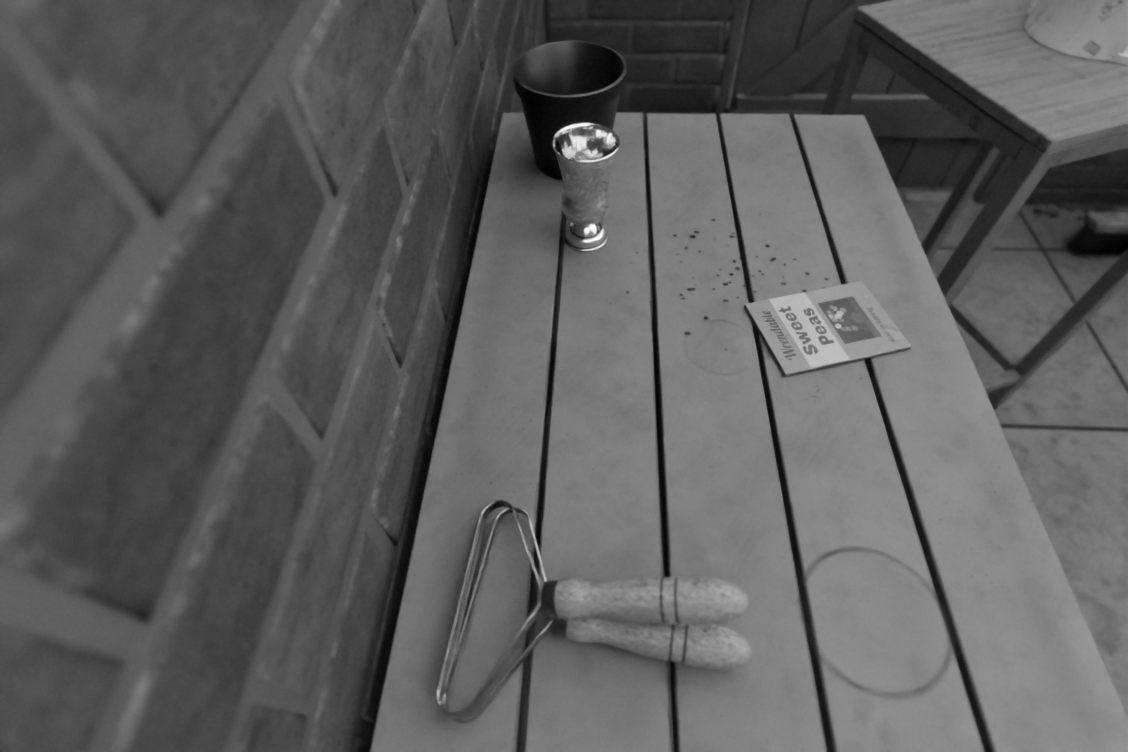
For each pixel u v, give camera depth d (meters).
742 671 0.372
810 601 0.396
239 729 0.251
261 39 0.249
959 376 0.501
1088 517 1.215
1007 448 0.460
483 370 0.515
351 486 0.357
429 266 0.502
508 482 0.452
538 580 0.377
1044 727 0.351
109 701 0.182
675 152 0.697
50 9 0.153
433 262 0.525
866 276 0.572
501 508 0.440
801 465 0.455
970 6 0.873
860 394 0.492
